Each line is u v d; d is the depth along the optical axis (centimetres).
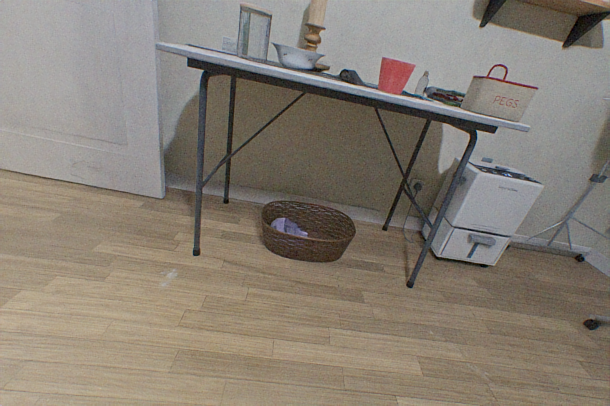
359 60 135.0
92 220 123.1
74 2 110.4
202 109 92.8
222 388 74.5
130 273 101.8
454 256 149.0
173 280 103.1
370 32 129.7
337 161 158.4
